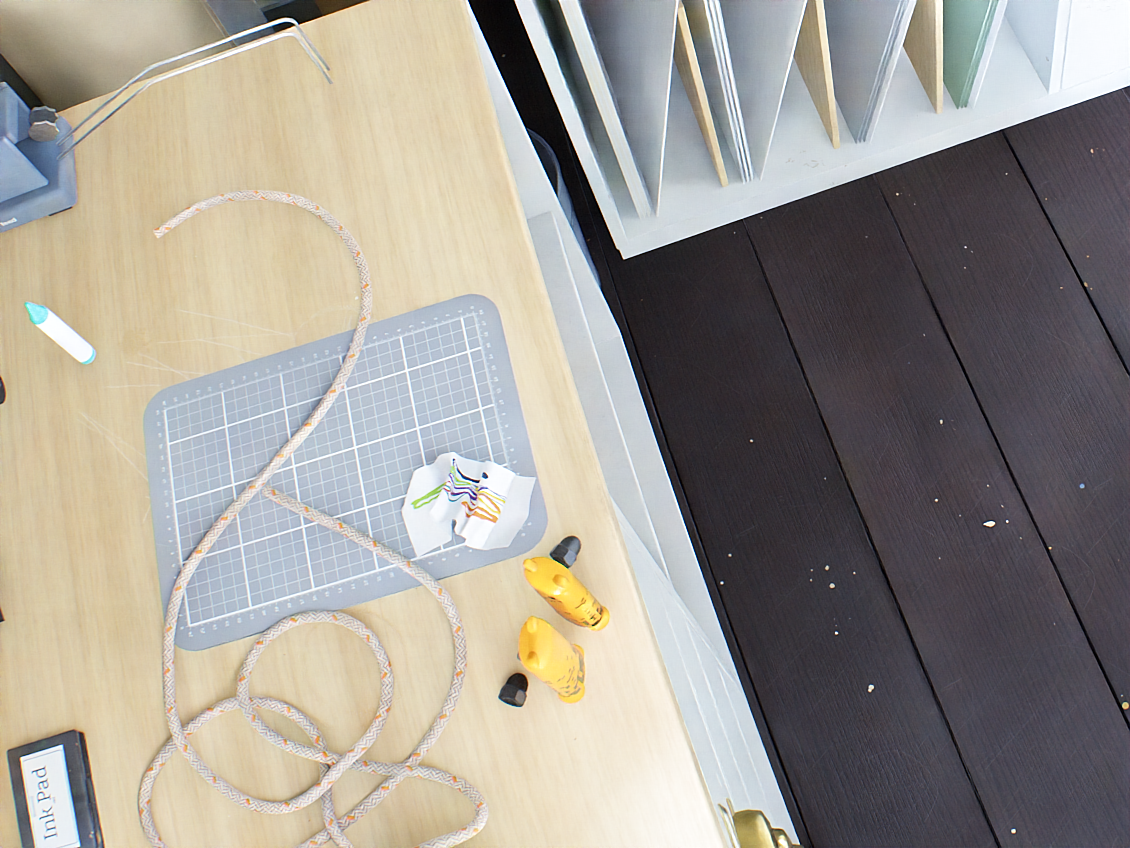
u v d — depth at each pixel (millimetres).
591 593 955
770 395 1972
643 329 2028
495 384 1036
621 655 932
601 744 900
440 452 1007
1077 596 1817
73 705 901
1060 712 1737
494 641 936
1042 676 1762
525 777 887
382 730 901
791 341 2025
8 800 861
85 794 854
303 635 935
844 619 1804
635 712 911
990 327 2025
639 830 870
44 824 840
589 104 2094
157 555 961
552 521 982
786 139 2057
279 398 1029
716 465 1918
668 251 2095
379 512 982
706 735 1040
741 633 1795
